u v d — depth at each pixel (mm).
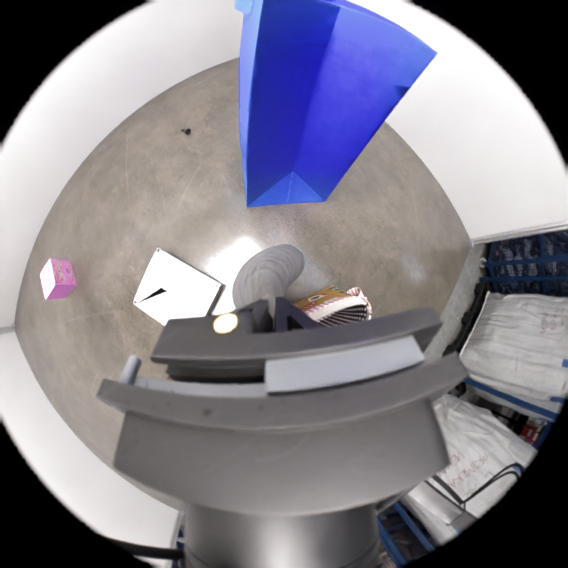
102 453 275
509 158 142
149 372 323
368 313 250
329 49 72
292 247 278
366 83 95
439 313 418
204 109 337
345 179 380
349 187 381
